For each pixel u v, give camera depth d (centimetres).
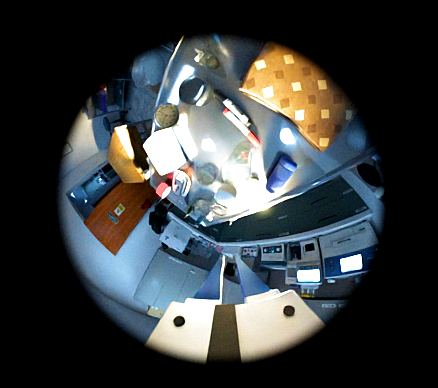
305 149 16.7
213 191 42.7
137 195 138.4
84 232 48.7
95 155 84.6
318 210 57.4
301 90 6.7
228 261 177.1
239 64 7.4
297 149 17.9
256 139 19.7
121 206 110.7
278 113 13.6
